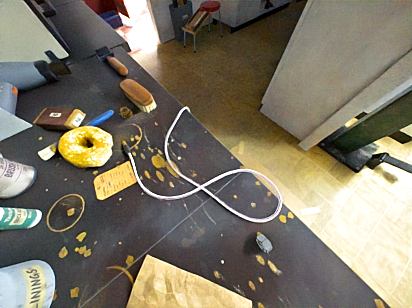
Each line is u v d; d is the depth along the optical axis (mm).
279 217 248
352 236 982
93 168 309
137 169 303
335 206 1076
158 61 2098
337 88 892
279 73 1125
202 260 224
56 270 226
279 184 1167
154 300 199
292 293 202
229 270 217
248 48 2163
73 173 305
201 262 223
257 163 1263
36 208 273
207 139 332
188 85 1812
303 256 221
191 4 2039
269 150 1324
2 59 428
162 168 302
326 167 1223
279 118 1376
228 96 1687
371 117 995
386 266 900
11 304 170
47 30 442
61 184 294
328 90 935
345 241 970
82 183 293
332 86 906
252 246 230
